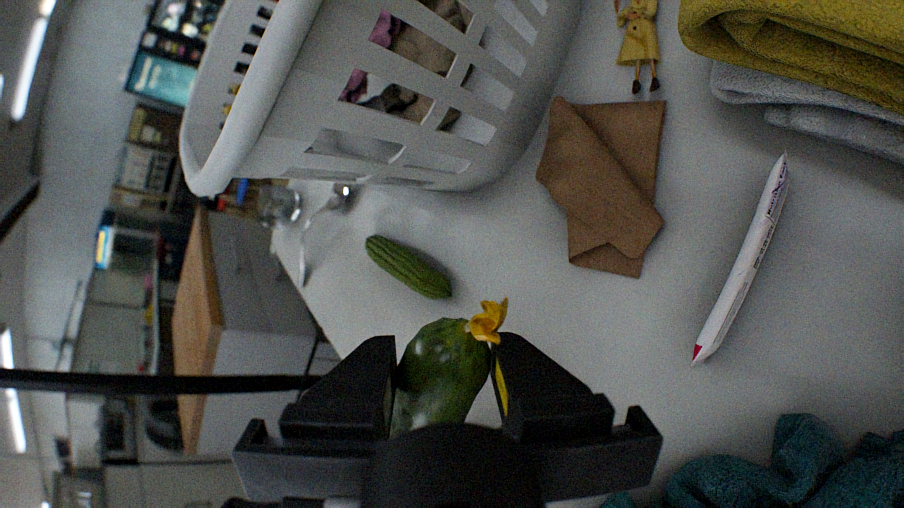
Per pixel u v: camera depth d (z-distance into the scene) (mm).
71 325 5194
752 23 168
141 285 5038
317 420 131
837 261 198
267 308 1245
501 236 413
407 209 536
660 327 284
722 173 264
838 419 180
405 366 202
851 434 171
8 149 3026
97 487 1387
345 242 644
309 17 182
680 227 284
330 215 701
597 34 360
